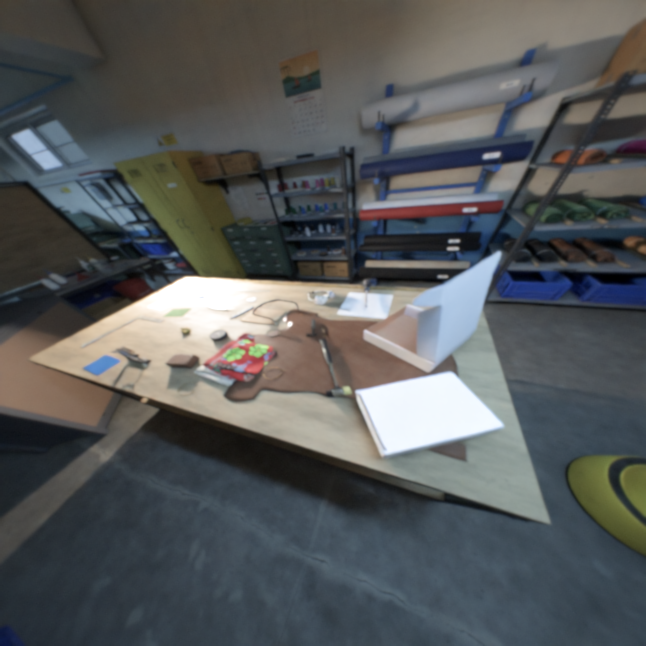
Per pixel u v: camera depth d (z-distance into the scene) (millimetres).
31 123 2650
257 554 890
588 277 1764
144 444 1334
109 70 1907
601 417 1159
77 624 797
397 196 2075
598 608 700
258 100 1789
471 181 1828
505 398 544
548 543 824
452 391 502
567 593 730
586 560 781
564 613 700
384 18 1316
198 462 1211
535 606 717
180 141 2222
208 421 1220
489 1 1183
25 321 1253
